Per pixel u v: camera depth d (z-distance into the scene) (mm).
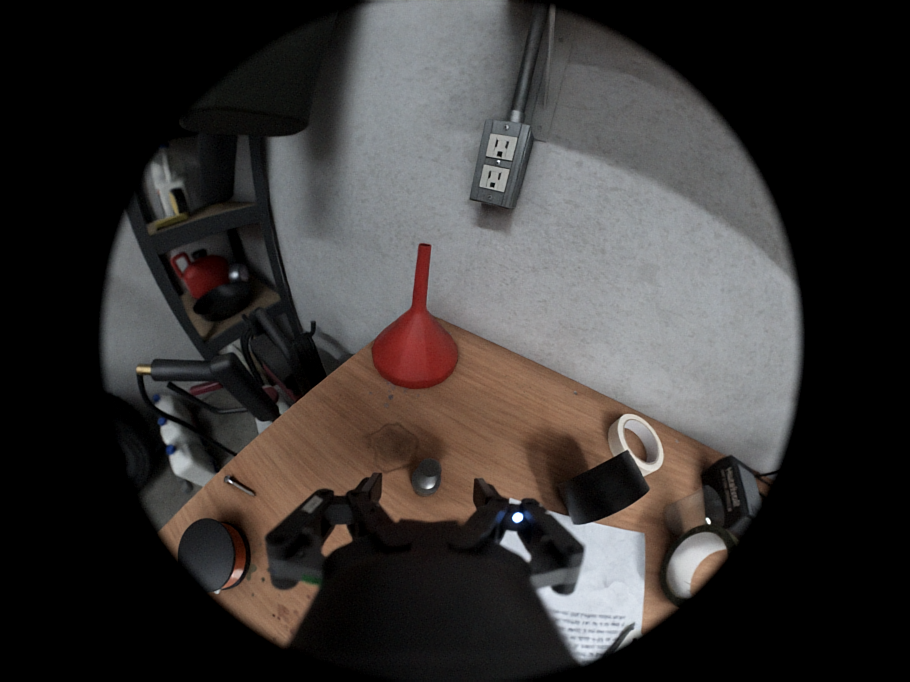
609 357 309
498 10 100
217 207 473
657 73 83
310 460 192
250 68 94
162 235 256
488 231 300
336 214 415
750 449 203
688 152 118
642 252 211
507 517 104
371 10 124
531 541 85
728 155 90
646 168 156
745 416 197
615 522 176
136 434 354
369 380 293
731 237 133
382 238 397
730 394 207
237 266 682
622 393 327
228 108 110
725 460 181
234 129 164
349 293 546
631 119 133
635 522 172
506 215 275
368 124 267
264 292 733
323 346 838
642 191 173
